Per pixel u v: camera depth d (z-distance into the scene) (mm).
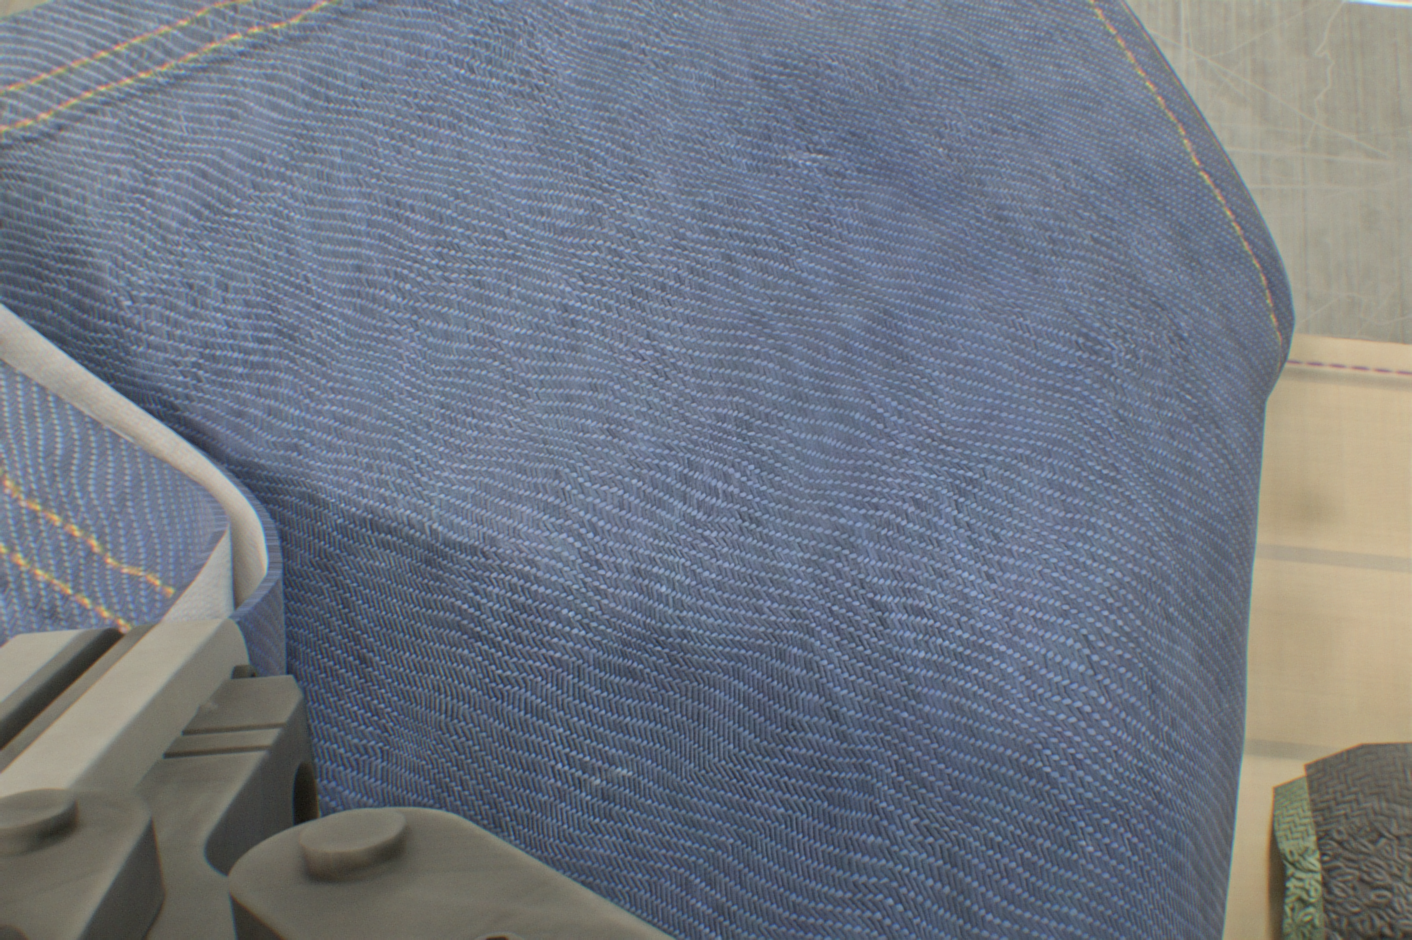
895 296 194
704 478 185
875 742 168
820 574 177
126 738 107
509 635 181
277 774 115
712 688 174
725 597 178
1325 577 206
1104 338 190
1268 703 200
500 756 176
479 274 202
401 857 83
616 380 193
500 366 196
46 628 184
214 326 205
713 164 209
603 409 192
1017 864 162
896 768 167
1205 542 182
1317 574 206
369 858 81
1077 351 188
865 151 210
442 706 179
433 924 76
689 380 192
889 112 215
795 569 177
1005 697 168
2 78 223
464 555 186
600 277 200
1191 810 170
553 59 217
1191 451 186
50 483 189
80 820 91
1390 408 215
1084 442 181
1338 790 173
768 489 183
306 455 195
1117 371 188
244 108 217
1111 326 192
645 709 174
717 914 165
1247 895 191
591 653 178
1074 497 178
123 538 188
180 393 202
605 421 191
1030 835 163
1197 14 238
